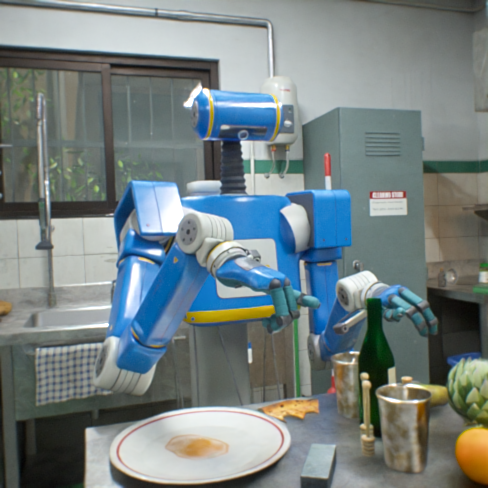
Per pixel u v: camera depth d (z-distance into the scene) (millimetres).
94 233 2592
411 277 2623
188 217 820
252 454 775
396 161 2590
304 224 1252
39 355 1826
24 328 1945
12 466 1879
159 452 794
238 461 753
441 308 3231
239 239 1198
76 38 2565
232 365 1389
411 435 702
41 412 1895
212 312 1163
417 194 2629
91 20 2586
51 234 2445
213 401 1371
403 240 2606
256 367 2147
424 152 3190
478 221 3311
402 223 2604
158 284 858
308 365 2956
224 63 2797
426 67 3190
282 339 2182
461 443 679
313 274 1302
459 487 666
